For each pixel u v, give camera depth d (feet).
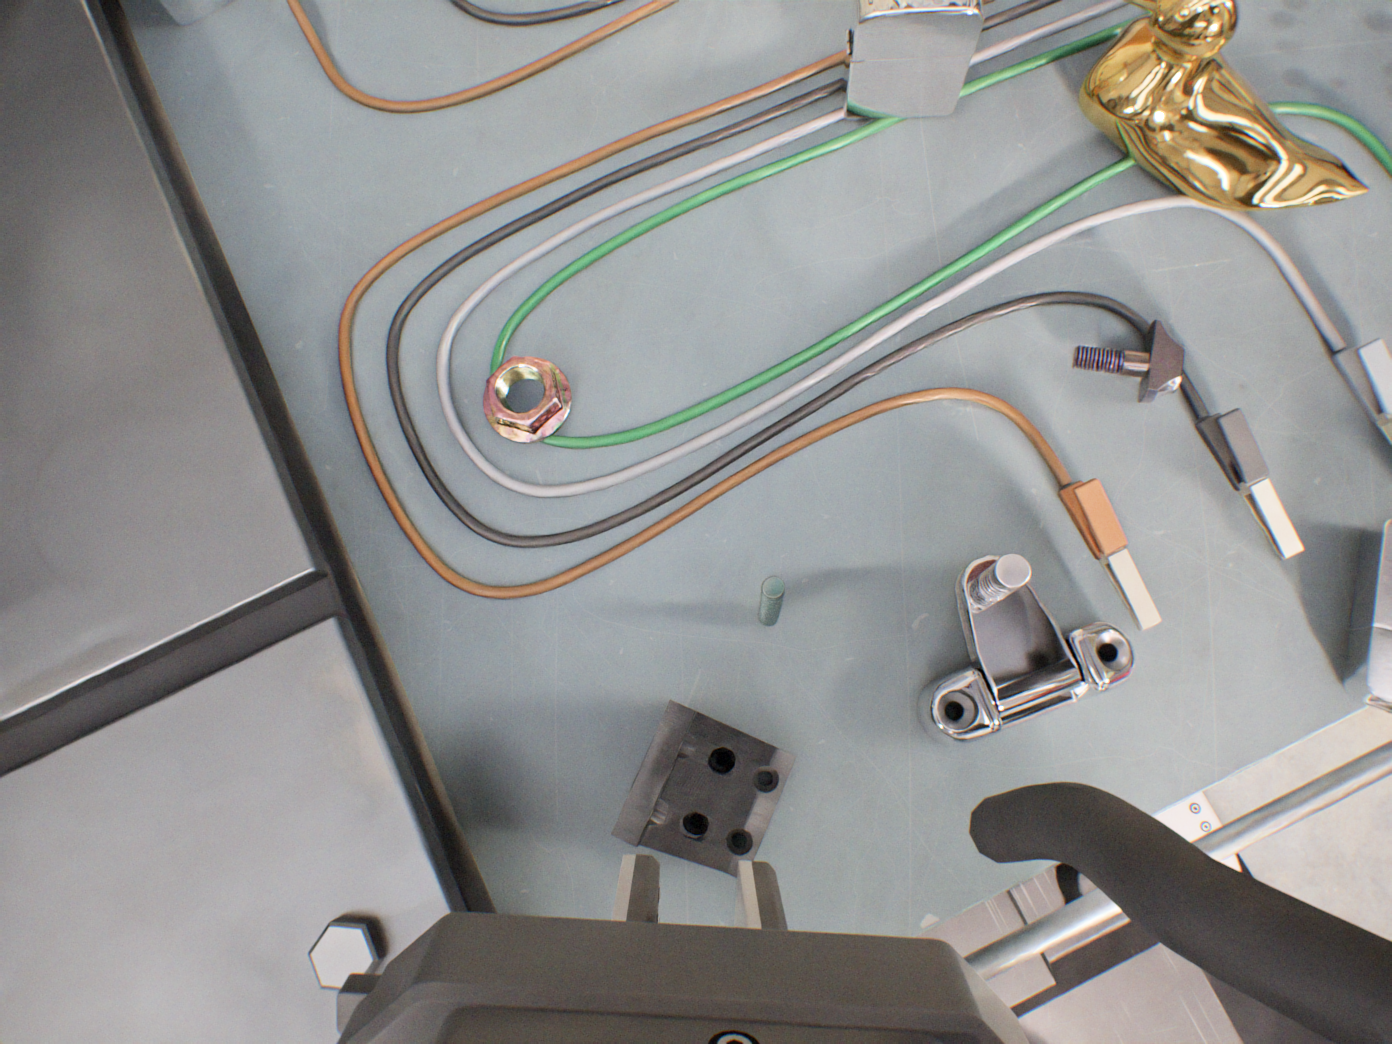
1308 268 1.150
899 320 1.155
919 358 1.158
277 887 0.960
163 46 1.302
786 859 1.061
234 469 1.045
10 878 0.977
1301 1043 3.094
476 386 1.185
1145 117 1.119
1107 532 1.070
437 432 1.177
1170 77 1.093
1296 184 1.106
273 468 1.043
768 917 0.725
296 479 1.092
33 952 0.963
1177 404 1.129
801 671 1.098
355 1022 0.582
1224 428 1.074
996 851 0.203
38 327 1.090
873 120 1.220
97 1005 0.949
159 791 0.985
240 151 1.265
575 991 0.558
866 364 1.161
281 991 0.942
